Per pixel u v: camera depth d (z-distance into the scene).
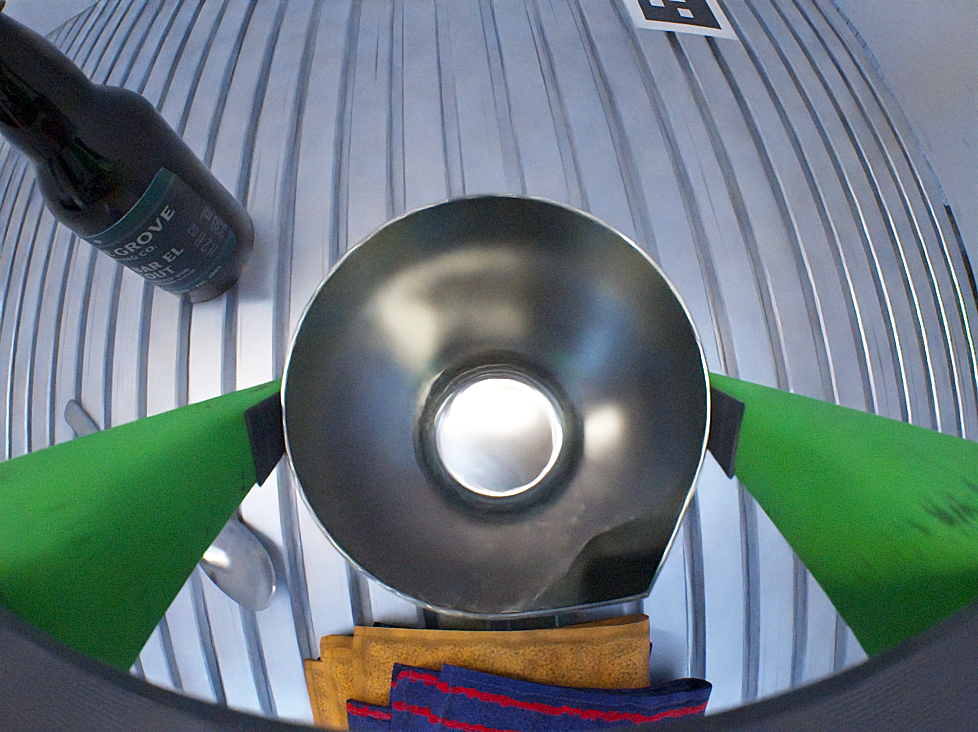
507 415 0.234
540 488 0.226
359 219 0.267
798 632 0.219
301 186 0.274
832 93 0.290
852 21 0.312
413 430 0.212
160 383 0.250
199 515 0.070
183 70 0.307
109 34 0.337
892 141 0.280
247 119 0.289
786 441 0.074
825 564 0.058
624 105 0.282
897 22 0.250
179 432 0.072
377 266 0.124
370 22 0.305
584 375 0.191
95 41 0.341
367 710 0.177
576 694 0.173
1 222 0.289
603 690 0.181
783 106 0.284
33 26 0.333
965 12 0.156
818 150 0.275
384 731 0.174
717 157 0.286
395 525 0.135
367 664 0.190
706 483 0.233
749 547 0.233
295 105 0.293
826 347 0.247
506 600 0.103
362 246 0.113
